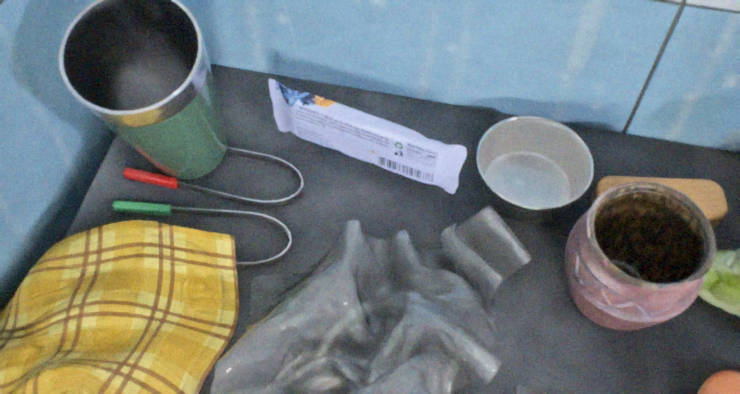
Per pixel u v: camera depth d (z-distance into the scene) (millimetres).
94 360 508
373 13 607
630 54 587
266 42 659
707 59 576
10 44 550
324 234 597
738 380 493
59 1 602
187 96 493
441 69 642
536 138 631
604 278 493
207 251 572
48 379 497
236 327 554
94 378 495
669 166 638
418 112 665
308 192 618
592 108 643
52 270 565
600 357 546
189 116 516
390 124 588
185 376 520
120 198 612
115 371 499
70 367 496
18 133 580
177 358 520
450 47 620
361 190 620
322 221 604
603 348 549
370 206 612
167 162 575
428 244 594
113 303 537
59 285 556
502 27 591
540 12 572
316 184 623
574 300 544
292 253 588
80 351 524
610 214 551
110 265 570
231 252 572
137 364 505
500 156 639
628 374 539
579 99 638
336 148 625
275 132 651
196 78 491
